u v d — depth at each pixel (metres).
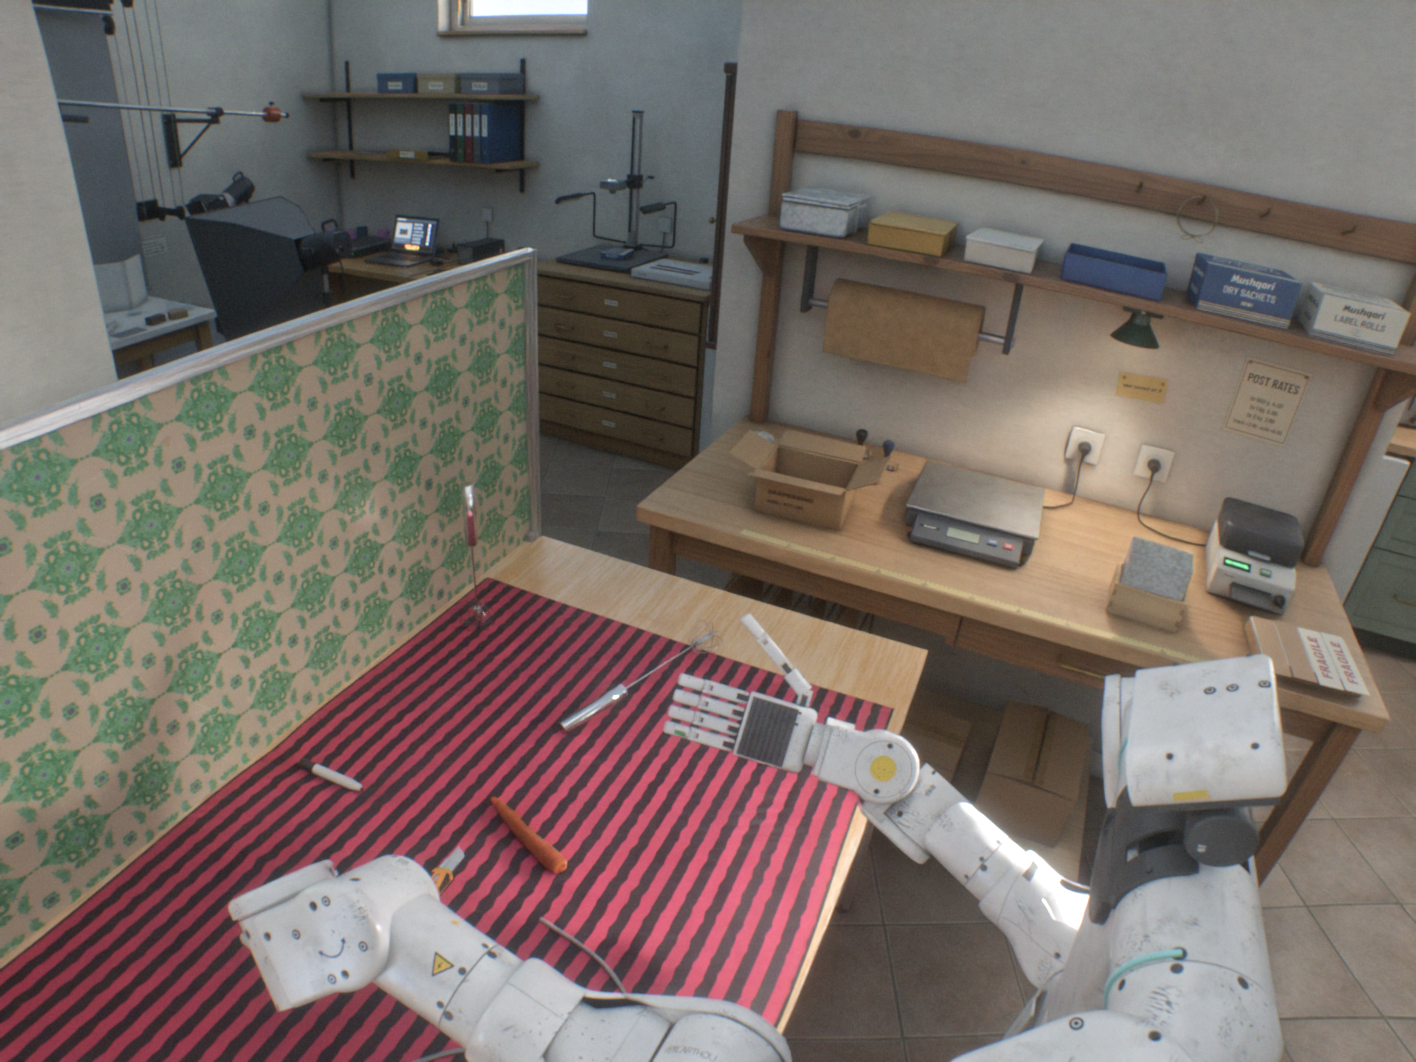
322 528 1.261
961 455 2.181
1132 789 0.482
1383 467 2.678
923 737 2.072
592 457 4.125
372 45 4.503
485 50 4.223
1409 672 2.892
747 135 2.068
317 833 1.104
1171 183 1.675
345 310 1.168
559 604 1.654
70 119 2.974
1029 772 1.920
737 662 1.532
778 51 1.942
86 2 3.146
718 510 1.884
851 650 1.585
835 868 1.130
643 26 3.822
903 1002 1.725
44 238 0.913
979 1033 1.655
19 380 0.930
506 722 1.348
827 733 0.941
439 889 1.037
